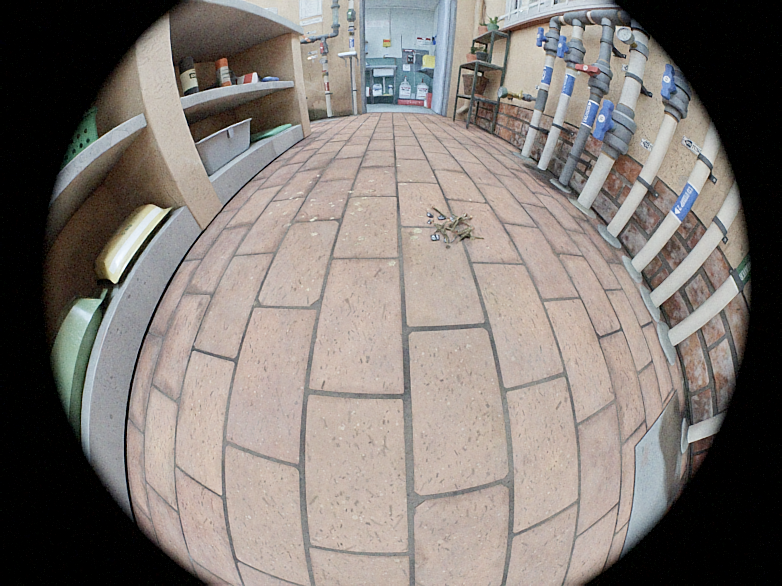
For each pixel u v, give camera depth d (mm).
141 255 199
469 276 300
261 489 109
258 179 571
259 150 589
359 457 154
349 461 150
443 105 1722
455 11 637
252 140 695
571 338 229
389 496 126
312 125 1366
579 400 170
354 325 248
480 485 129
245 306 256
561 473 114
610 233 408
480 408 185
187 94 196
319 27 771
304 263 311
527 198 494
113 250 125
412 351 230
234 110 678
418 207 414
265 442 148
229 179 465
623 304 264
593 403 162
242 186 544
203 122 493
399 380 208
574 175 608
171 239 278
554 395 183
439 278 296
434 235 353
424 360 223
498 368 215
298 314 254
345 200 430
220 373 189
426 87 2763
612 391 163
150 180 206
